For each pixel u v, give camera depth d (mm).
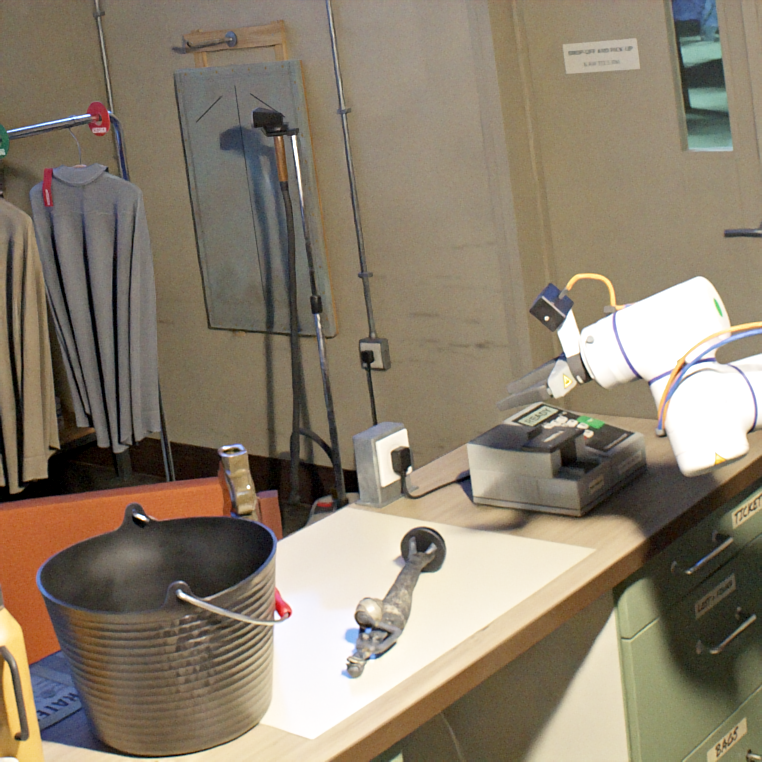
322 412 5453
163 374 6034
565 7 4718
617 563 2382
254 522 2156
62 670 2282
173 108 5795
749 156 4341
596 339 2154
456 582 2402
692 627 2591
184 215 5829
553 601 2275
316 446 5495
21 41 6393
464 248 4918
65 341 4231
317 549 2637
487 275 4867
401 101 5025
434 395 5081
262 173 5433
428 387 5095
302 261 5351
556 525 2579
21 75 6422
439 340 5037
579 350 2197
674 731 2536
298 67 5261
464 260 4924
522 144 4802
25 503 3405
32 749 1934
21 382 3832
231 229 5579
